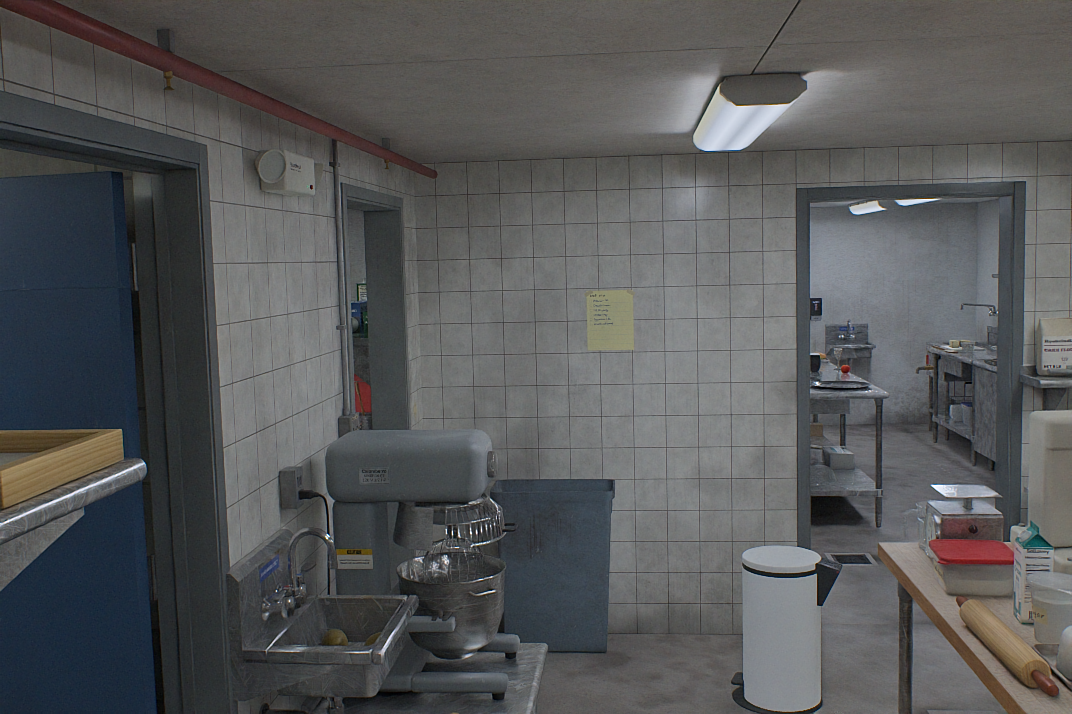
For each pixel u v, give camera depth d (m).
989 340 10.181
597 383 4.898
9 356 2.511
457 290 4.921
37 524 1.231
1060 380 4.459
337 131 3.143
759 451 4.854
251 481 2.743
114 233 2.400
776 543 4.886
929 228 10.612
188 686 2.530
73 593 2.527
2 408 2.531
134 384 2.468
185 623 2.516
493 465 3.134
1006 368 4.739
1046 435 2.876
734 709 4.128
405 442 3.081
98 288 2.425
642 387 4.879
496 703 3.034
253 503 2.755
